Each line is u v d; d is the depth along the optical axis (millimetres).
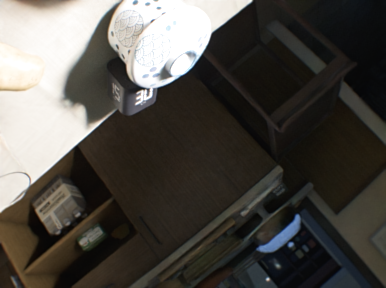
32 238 2096
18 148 552
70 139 627
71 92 540
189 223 1636
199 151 1712
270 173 1618
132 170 1747
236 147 1686
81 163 2054
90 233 1835
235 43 2127
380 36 4694
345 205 2081
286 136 1856
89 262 2252
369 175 2108
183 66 486
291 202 1868
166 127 1771
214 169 1679
